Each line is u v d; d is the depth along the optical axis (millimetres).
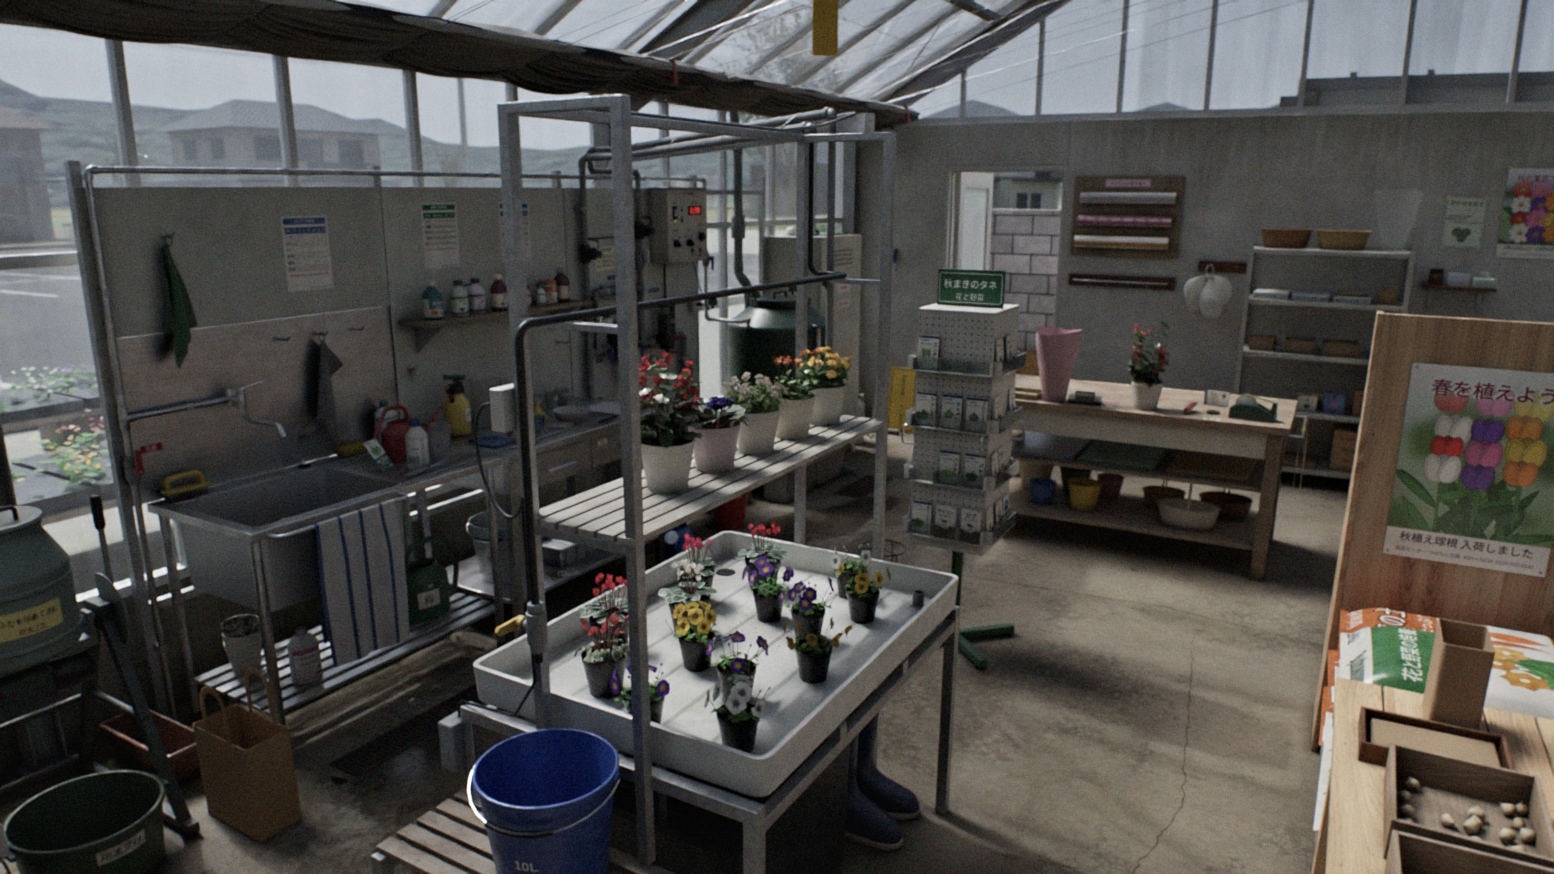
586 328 1764
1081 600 4441
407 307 4025
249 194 3376
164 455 3238
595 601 2568
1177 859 2684
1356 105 5928
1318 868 2206
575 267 4875
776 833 2284
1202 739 3287
